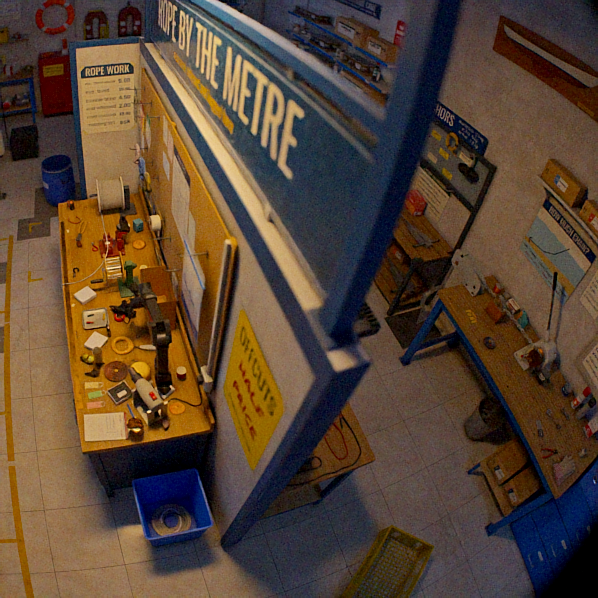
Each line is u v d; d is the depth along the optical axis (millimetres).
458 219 3387
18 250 4205
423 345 3329
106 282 2745
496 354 2433
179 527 2402
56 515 2423
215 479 2270
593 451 1750
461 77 2952
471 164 3079
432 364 3398
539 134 2294
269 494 1506
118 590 2084
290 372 1137
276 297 1148
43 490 2542
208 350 1930
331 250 919
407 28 522
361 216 756
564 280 2253
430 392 3189
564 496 1715
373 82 3879
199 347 2101
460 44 2833
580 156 1950
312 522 2456
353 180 796
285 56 934
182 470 2300
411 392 3198
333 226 897
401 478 2651
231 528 2003
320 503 2557
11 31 5547
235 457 1794
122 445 1976
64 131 6058
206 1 1374
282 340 1168
